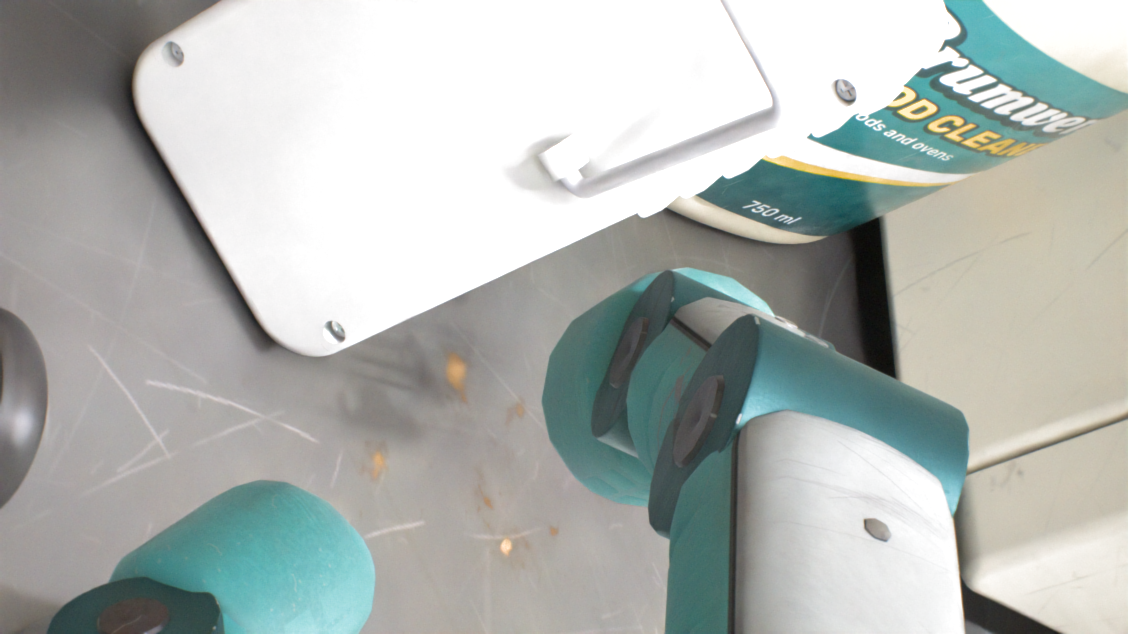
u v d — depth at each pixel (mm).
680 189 397
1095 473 550
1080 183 580
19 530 392
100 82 440
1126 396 552
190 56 430
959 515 574
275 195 434
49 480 400
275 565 245
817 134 384
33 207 417
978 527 567
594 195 398
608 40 391
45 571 393
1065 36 509
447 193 417
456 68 406
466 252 420
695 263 572
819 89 378
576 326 241
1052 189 585
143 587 242
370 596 255
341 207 428
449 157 414
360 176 424
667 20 385
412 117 414
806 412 181
